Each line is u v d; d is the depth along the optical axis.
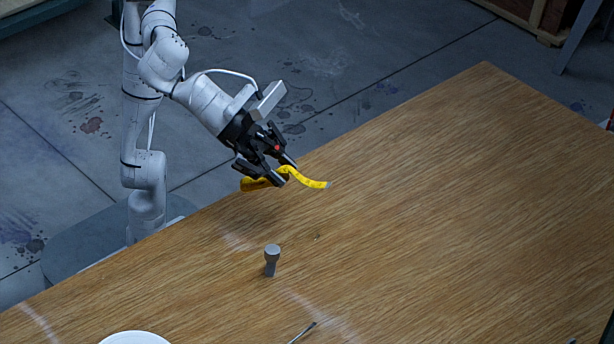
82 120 3.632
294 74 3.788
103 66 3.838
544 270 2.101
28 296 3.085
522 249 2.140
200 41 3.933
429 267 2.111
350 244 2.157
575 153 2.333
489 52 3.853
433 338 1.987
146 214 2.562
